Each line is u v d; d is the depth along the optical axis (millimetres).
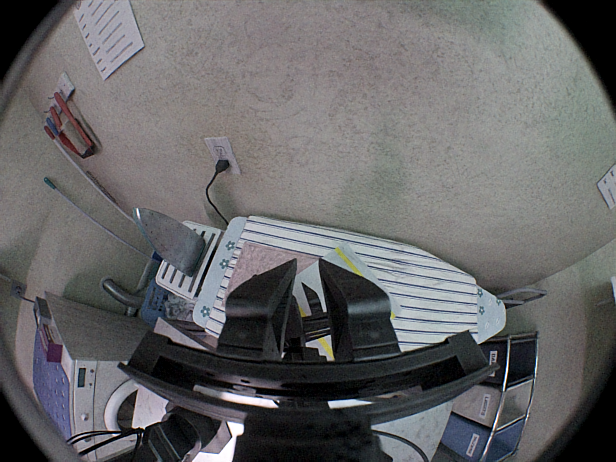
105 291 883
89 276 739
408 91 179
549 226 207
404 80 167
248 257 470
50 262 406
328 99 230
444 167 264
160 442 130
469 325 336
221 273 457
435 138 225
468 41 75
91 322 513
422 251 451
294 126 289
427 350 53
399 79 168
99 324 566
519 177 186
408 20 90
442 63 121
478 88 121
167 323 403
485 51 71
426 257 439
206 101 258
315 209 503
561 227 176
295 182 425
